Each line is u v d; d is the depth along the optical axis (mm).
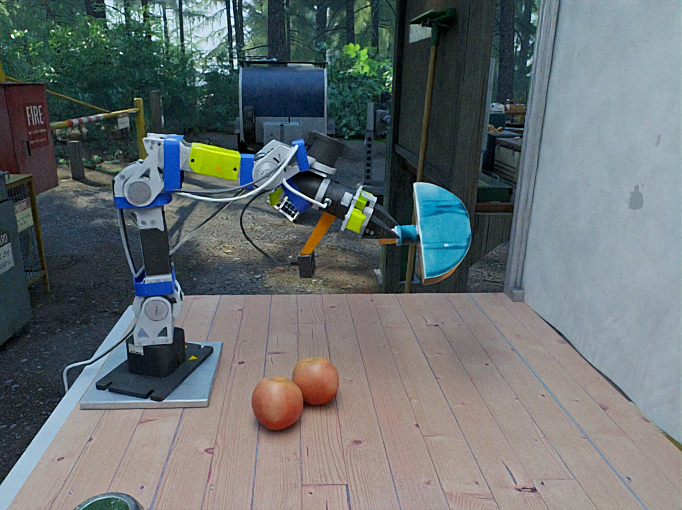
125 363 955
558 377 972
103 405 858
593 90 1017
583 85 1047
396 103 3246
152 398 860
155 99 7807
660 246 834
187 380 920
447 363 1015
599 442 797
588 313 1030
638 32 880
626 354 922
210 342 1054
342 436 803
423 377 966
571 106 1088
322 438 798
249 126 8422
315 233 922
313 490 697
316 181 888
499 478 722
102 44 11604
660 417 831
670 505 679
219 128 14889
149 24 12298
